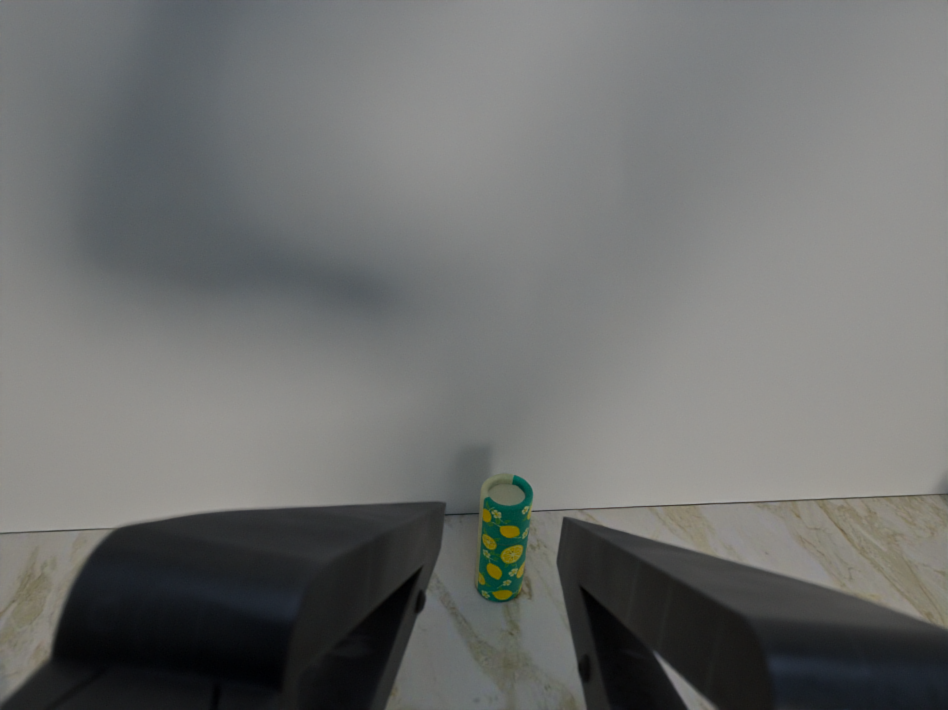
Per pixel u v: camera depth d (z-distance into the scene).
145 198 0.267
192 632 0.053
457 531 0.373
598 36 0.249
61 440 0.329
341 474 0.359
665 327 0.325
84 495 0.350
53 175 0.259
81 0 0.228
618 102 0.263
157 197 0.267
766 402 0.359
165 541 0.058
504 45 0.248
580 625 0.108
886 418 0.374
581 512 0.390
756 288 0.318
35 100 0.243
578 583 0.112
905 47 0.262
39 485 0.343
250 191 0.269
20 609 0.320
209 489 0.356
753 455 0.380
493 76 0.254
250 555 0.057
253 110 0.252
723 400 0.355
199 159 0.261
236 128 0.255
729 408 0.358
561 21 0.245
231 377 0.318
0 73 0.238
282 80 0.248
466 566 0.353
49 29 0.232
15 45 0.233
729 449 0.376
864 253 0.313
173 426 0.331
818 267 0.315
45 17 0.229
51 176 0.259
